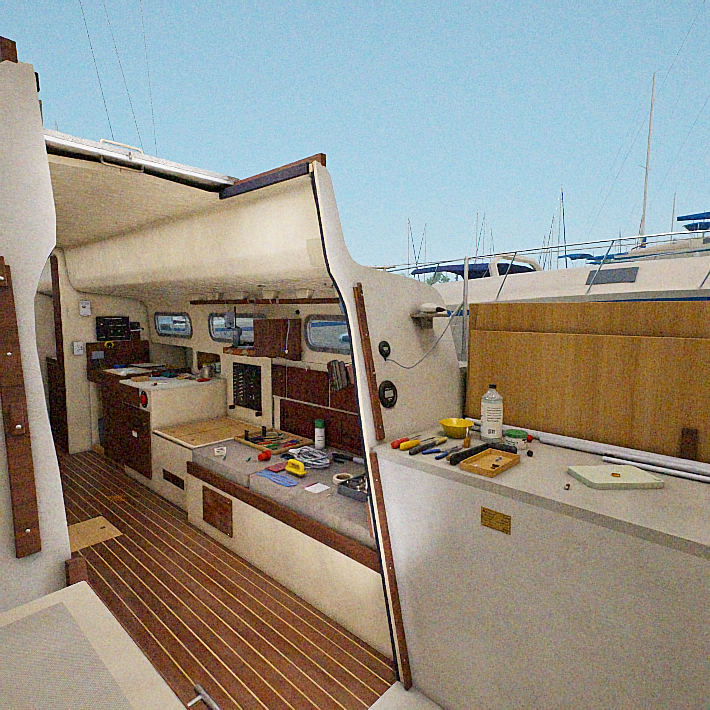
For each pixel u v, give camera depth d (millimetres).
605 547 1229
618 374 1768
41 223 1100
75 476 3839
